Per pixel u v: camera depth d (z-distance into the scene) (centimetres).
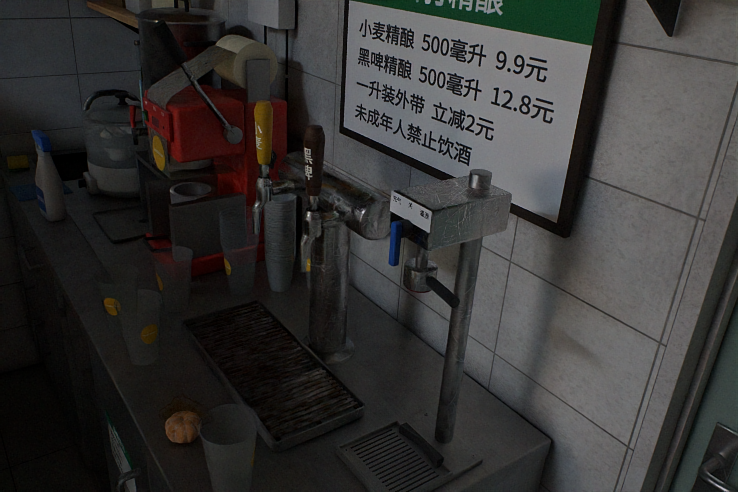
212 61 158.7
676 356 91.8
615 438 103.9
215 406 117.1
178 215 151.8
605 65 90.0
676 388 93.5
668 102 85.1
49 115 237.2
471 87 110.7
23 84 228.3
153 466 106.5
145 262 165.8
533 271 111.2
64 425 239.2
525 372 117.9
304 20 155.8
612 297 98.8
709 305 88.6
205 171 180.1
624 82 89.7
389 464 105.0
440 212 82.4
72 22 229.7
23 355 266.6
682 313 89.7
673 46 83.0
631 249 94.3
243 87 152.5
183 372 125.5
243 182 160.0
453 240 85.9
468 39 109.0
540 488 120.9
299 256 110.0
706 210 83.9
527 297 113.6
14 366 266.2
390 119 131.4
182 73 168.0
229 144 151.3
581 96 92.9
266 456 106.6
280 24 155.7
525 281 113.2
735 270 87.1
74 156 242.3
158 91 154.3
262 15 160.9
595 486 109.5
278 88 173.8
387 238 145.7
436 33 115.1
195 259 158.5
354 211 108.7
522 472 113.4
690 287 87.9
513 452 110.9
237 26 186.7
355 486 101.8
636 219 92.6
